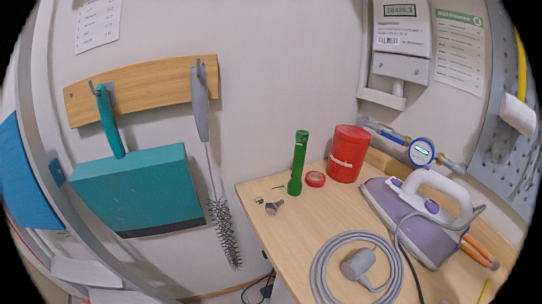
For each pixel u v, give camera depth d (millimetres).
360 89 434
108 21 117
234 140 331
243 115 317
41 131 87
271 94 325
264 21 249
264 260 666
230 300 641
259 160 384
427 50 203
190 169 280
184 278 470
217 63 234
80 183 134
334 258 206
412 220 224
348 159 353
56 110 108
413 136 332
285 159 423
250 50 265
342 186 375
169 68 200
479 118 140
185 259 420
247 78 287
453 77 185
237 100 298
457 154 210
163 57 202
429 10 152
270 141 375
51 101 94
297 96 357
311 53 323
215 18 210
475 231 120
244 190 358
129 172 180
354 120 504
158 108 233
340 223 272
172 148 232
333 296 144
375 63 353
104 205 178
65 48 80
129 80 174
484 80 103
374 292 131
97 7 87
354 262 168
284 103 349
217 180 352
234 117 310
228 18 220
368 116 466
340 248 222
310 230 262
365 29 348
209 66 229
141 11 144
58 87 98
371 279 158
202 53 230
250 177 394
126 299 230
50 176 85
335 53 352
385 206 273
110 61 153
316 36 308
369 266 159
